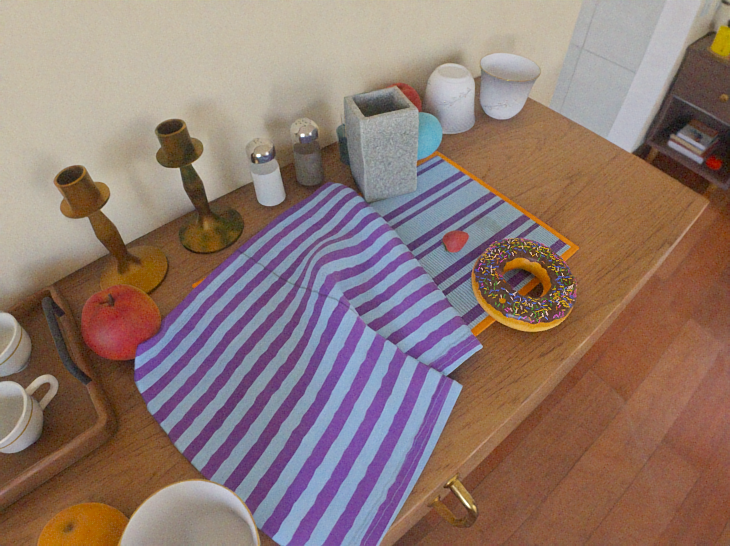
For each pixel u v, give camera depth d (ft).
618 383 3.980
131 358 1.232
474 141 1.974
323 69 1.691
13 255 1.324
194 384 1.226
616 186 1.773
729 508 3.168
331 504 1.024
